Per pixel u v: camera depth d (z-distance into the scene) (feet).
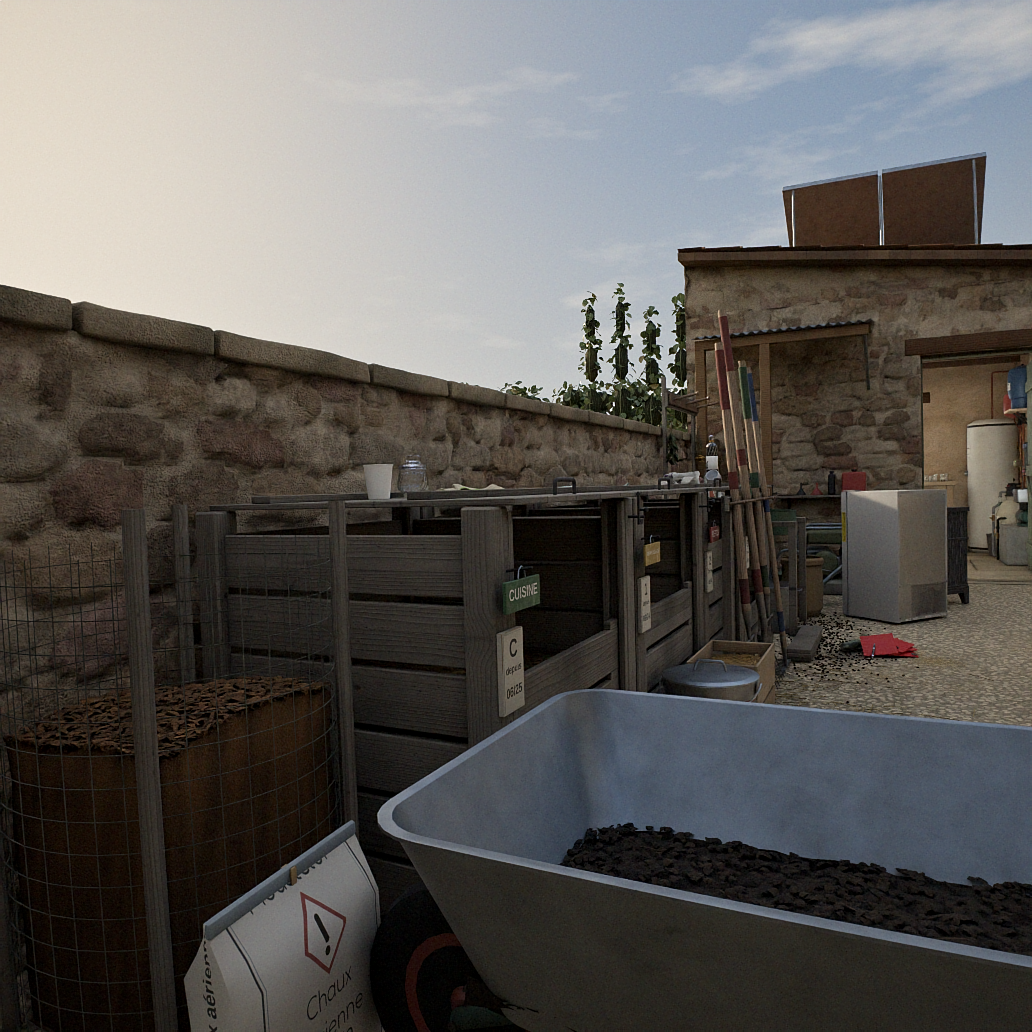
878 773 3.611
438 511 9.617
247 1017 3.073
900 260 21.416
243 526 6.792
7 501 4.895
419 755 5.134
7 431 4.877
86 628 5.343
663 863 3.577
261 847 4.295
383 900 5.336
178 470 6.100
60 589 5.196
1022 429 27.981
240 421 6.715
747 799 3.832
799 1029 2.153
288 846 4.483
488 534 4.725
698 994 2.270
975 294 21.127
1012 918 3.016
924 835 3.458
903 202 27.026
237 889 4.127
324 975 3.484
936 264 21.401
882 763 3.616
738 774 3.884
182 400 6.120
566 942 2.430
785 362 23.552
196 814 3.891
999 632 14.628
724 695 7.344
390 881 5.299
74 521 5.337
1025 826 3.299
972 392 31.350
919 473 22.009
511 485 11.382
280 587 5.618
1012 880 3.264
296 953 3.328
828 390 22.998
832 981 2.035
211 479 6.377
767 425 20.707
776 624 15.637
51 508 5.179
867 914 3.058
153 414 5.923
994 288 20.941
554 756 3.930
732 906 2.060
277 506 5.649
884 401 22.329
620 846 3.843
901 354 22.082
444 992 3.621
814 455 23.332
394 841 5.265
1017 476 29.521
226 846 4.064
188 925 3.834
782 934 2.046
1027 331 20.581
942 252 20.776
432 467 9.467
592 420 14.156
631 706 4.223
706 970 2.217
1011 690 10.672
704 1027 2.315
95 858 3.956
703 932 2.164
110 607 5.519
